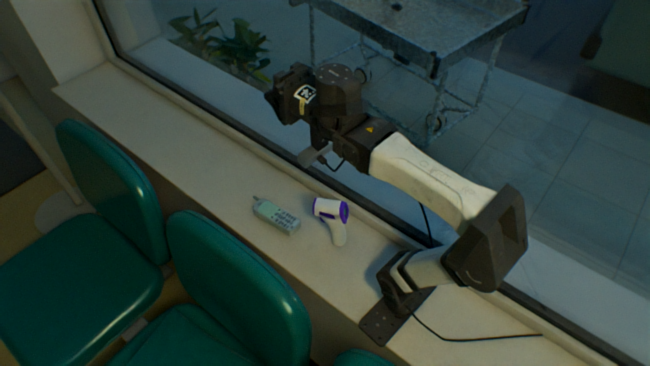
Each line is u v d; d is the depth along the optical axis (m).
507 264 0.563
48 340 1.197
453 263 0.591
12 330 1.221
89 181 1.330
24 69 1.656
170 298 1.744
